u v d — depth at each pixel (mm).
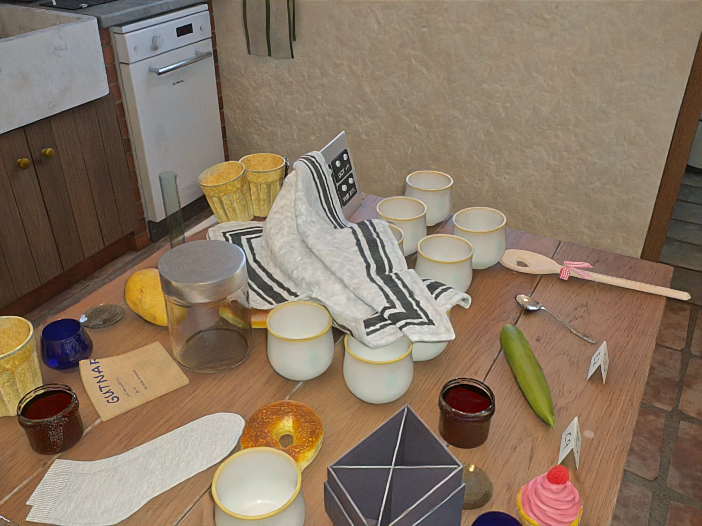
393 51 2419
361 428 800
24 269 2149
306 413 782
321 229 1041
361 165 2726
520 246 1165
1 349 838
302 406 791
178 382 864
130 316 992
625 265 1110
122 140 2376
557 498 646
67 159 2187
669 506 1607
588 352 919
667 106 2061
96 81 2162
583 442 780
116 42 2260
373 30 2419
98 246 2404
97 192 2336
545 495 646
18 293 2152
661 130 2102
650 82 2052
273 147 2908
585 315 992
